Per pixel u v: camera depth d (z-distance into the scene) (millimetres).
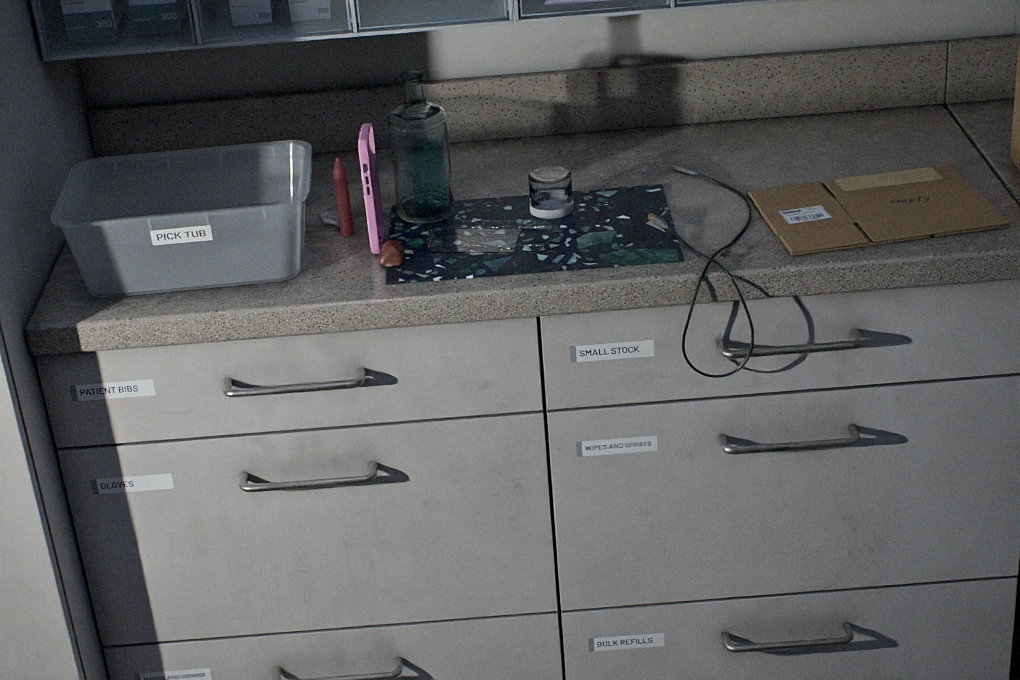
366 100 2359
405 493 2114
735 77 2360
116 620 2192
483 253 2057
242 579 2168
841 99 2381
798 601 2213
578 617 2213
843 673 2271
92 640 2181
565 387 2050
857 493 2136
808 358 2042
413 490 2113
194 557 2150
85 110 2364
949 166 2178
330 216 2158
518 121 2381
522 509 2131
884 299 2008
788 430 2089
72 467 2081
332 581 2174
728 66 2352
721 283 1974
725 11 2336
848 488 2132
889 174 2168
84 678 2140
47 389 2029
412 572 2171
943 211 2058
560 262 2019
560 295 1975
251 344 2009
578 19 2335
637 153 2311
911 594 2213
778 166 2236
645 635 2230
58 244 2168
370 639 2219
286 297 1994
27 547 2020
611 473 2110
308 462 2089
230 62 2348
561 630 2247
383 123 2376
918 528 2164
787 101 2379
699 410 2071
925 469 2122
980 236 2004
